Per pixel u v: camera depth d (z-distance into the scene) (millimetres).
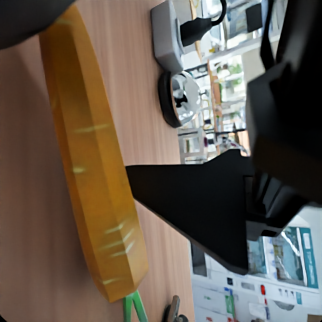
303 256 1747
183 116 198
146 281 122
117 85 113
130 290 67
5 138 52
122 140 112
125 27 132
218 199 69
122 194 62
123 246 61
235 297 2568
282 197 62
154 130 168
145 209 133
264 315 2481
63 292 64
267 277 1896
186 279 219
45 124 64
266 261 1903
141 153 136
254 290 1922
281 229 75
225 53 2782
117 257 60
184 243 227
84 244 60
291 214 63
